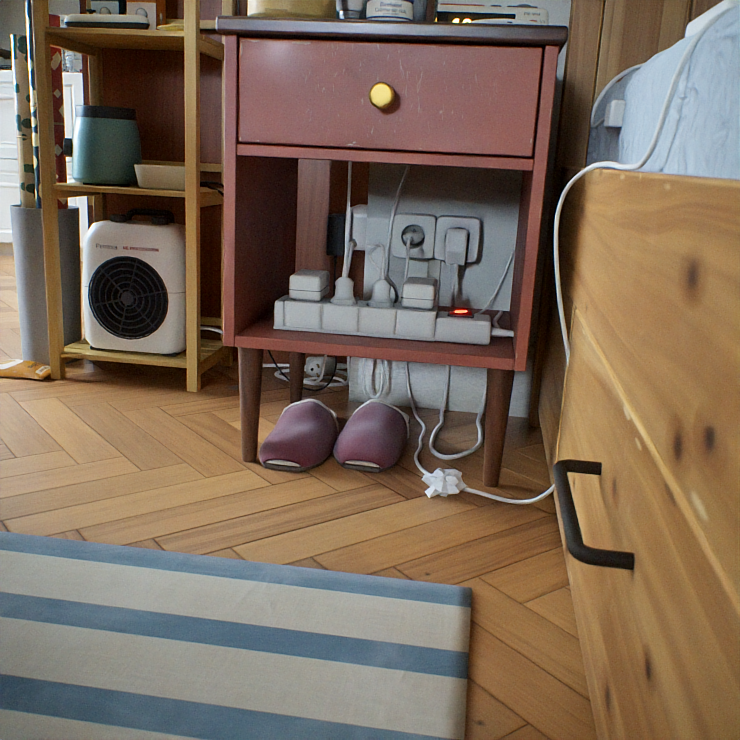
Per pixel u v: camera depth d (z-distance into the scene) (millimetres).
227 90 1008
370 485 1092
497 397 1067
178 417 1324
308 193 1577
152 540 910
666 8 1200
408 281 1115
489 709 659
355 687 671
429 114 980
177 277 1460
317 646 724
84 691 649
